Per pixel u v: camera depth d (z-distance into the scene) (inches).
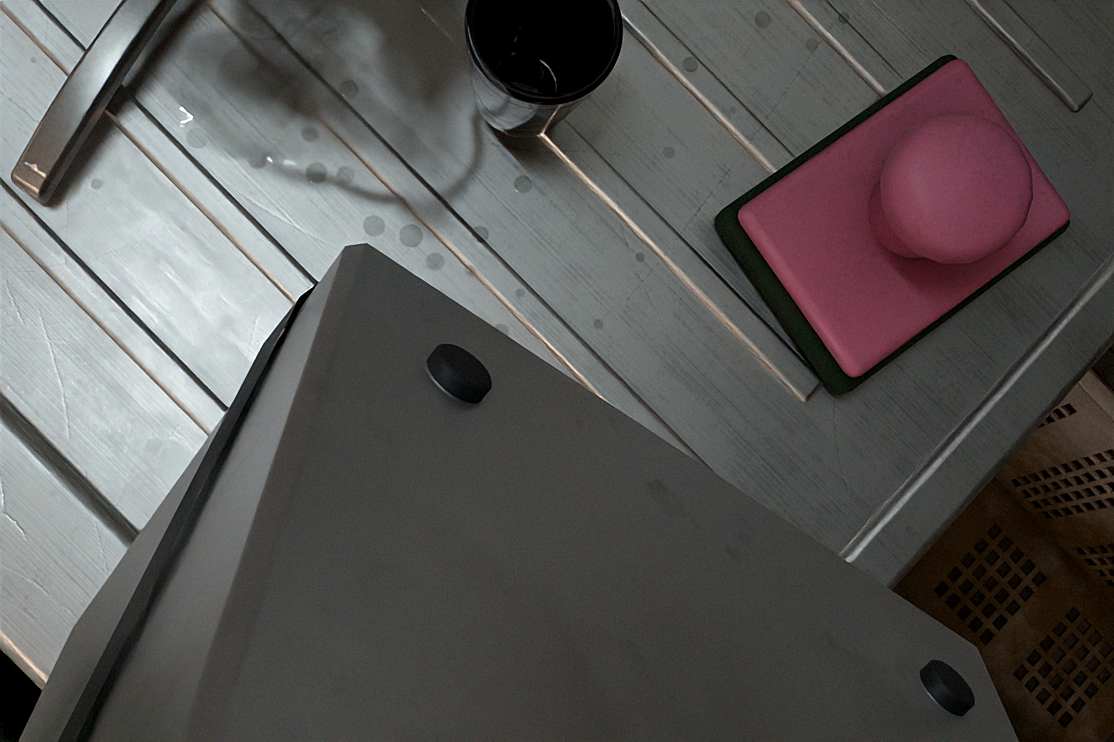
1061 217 16.59
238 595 3.21
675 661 4.22
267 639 3.09
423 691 3.31
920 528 16.75
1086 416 42.54
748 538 5.34
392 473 4.00
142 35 15.44
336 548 3.53
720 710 4.16
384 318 4.77
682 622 4.45
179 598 3.82
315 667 3.12
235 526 3.69
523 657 3.70
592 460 4.97
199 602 3.50
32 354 15.76
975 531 49.58
